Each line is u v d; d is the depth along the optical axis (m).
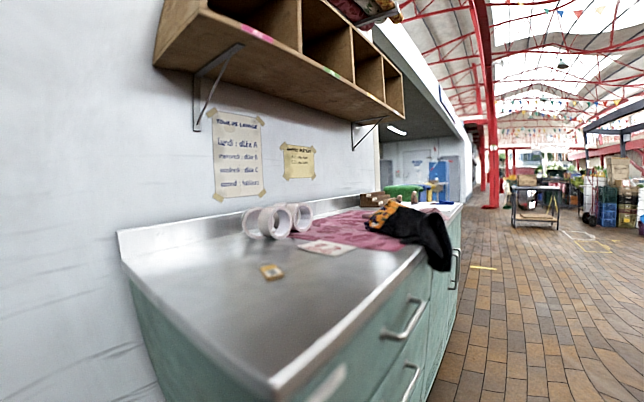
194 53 0.558
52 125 0.364
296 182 1.101
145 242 0.571
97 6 0.388
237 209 0.850
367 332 0.341
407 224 0.650
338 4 1.226
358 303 0.310
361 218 1.003
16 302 0.317
